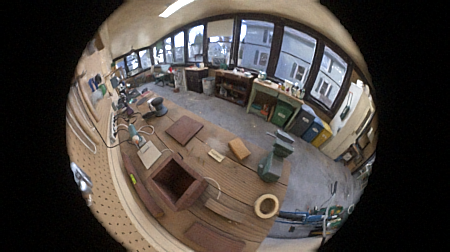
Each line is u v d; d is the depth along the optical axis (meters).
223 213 0.222
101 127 0.171
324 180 0.798
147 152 0.371
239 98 2.536
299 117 1.439
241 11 0.919
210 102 2.438
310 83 1.239
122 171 0.229
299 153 1.379
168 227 0.146
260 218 0.206
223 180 0.337
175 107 0.686
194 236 0.135
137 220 0.077
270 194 0.264
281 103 1.692
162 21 0.968
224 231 0.173
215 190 0.303
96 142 0.082
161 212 0.178
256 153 0.439
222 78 2.522
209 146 0.456
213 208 0.235
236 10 0.908
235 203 0.265
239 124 1.887
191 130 0.505
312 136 1.428
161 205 0.213
